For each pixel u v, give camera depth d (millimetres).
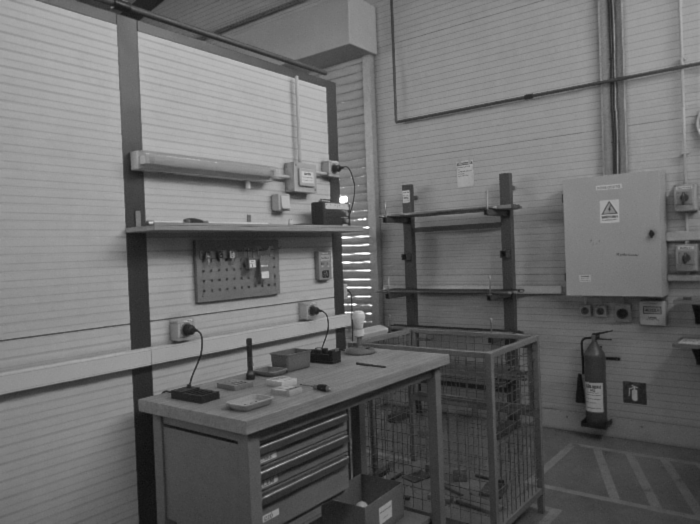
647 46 3985
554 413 4438
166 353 2126
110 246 2010
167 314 2181
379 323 5292
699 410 3876
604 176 3971
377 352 2723
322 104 2898
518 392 4493
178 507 1941
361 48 5109
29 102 1811
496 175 4661
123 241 2047
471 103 4767
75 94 1925
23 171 1792
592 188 4020
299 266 2745
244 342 2417
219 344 2316
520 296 4577
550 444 4090
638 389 4091
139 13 2153
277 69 2658
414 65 5070
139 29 2113
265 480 1802
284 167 2681
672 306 3949
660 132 3955
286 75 2703
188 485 1905
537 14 4422
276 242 2604
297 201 2744
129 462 2047
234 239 2440
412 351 2713
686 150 3868
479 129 4732
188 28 2318
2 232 1743
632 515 2984
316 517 2800
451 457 3911
